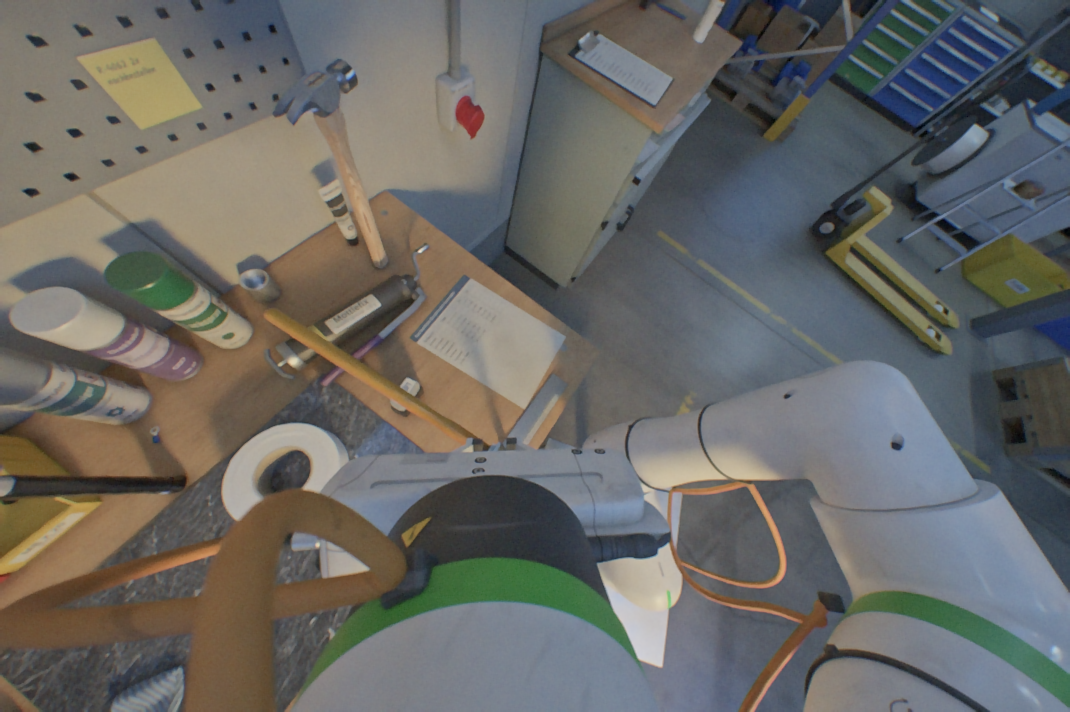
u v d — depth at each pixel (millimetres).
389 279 674
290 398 590
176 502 496
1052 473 2269
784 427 318
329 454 523
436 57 709
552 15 947
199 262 566
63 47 323
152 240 495
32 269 410
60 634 69
